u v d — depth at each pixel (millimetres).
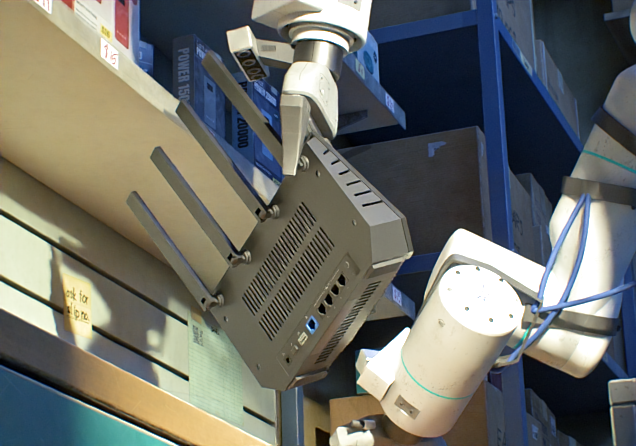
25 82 1951
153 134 2102
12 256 2144
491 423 2888
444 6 3158
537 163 3663
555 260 2023
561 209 2010
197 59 2272
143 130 2090
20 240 2168
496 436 2904
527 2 3546
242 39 1882
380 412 2948
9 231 2146
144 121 2064
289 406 2946
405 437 2034
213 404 2648
